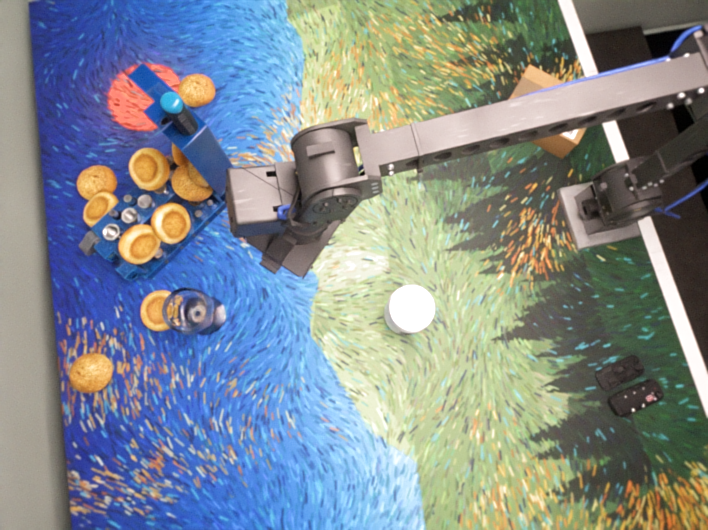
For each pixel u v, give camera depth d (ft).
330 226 1.987
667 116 6.320
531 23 3.467
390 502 2.781
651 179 2.329
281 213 1.506
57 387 3.336
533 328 2.997
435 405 2.897
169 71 3.378
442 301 3.033
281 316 3.010
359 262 3.086
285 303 3.028
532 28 3.458
